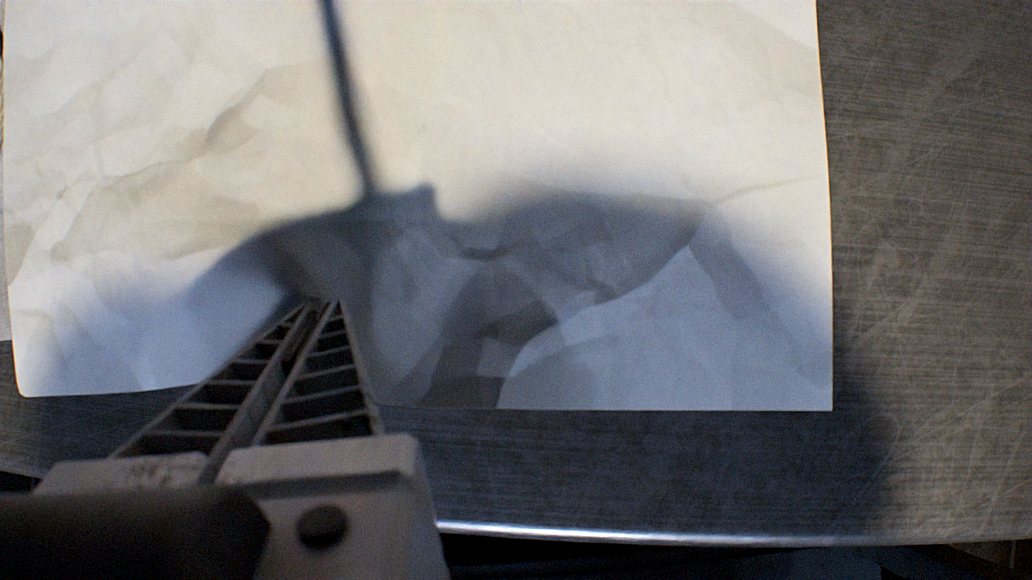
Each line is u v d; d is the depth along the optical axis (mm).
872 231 202
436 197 198
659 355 198
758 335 199
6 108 206
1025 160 203
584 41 201
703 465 196
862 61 209
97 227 190
